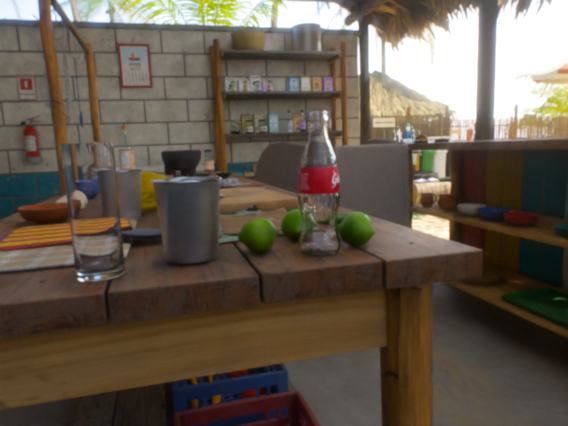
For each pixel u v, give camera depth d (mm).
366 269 538
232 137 4611
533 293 2314
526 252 2624
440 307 2817
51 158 4248
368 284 541
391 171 2529
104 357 528
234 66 4567
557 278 2430
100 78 4261
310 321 591
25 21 4014
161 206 547
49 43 1494
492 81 3160
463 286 2495
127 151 2489
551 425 1629
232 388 1198
